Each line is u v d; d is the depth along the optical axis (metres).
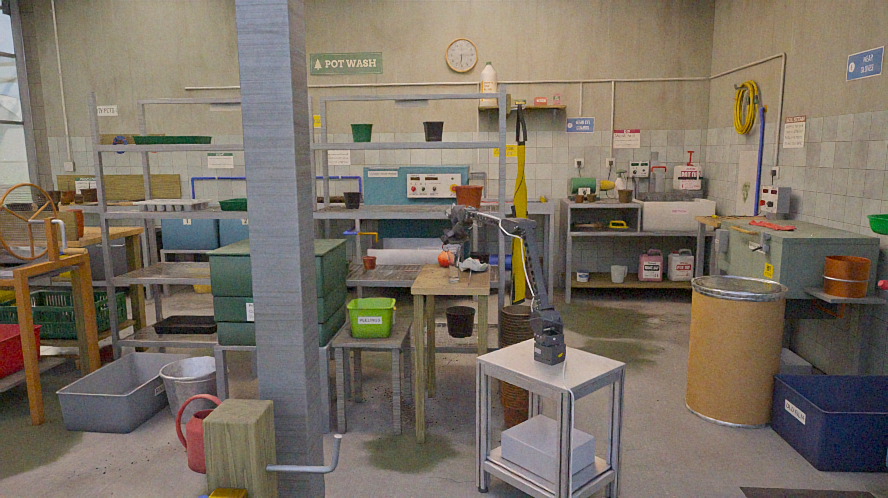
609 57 5.323
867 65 3.065
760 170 4.270
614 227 5.028
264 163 0.987
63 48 5.743
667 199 4.947
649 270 5.152
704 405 2.859
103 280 5.408
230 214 3.180
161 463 2.502
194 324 3.670
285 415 1.058
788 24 3.895
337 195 5.740
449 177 4.940
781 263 2.933
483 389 2.185
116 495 2.270
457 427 2.806
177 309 4.999
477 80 5.454
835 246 2.898
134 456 2.563
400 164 5.639
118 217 3.238
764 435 2.700
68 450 2.620
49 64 5.780
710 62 5.256
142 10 5.618
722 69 5.003
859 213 3.136
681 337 4.127
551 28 5.326
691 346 2.939
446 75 5.471
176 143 3.298
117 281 3.299
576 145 5.470
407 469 2.437
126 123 5.808
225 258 2.664
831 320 3.388
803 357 3.689
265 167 0.988
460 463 2.481
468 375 3.459
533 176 5.549
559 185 5.542
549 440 2.157
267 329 1.034
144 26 5.640
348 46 5.506
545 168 5.528
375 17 5.443
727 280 2.962
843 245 2.894
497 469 2.179
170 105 5.741
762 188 4.256
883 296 2.941
